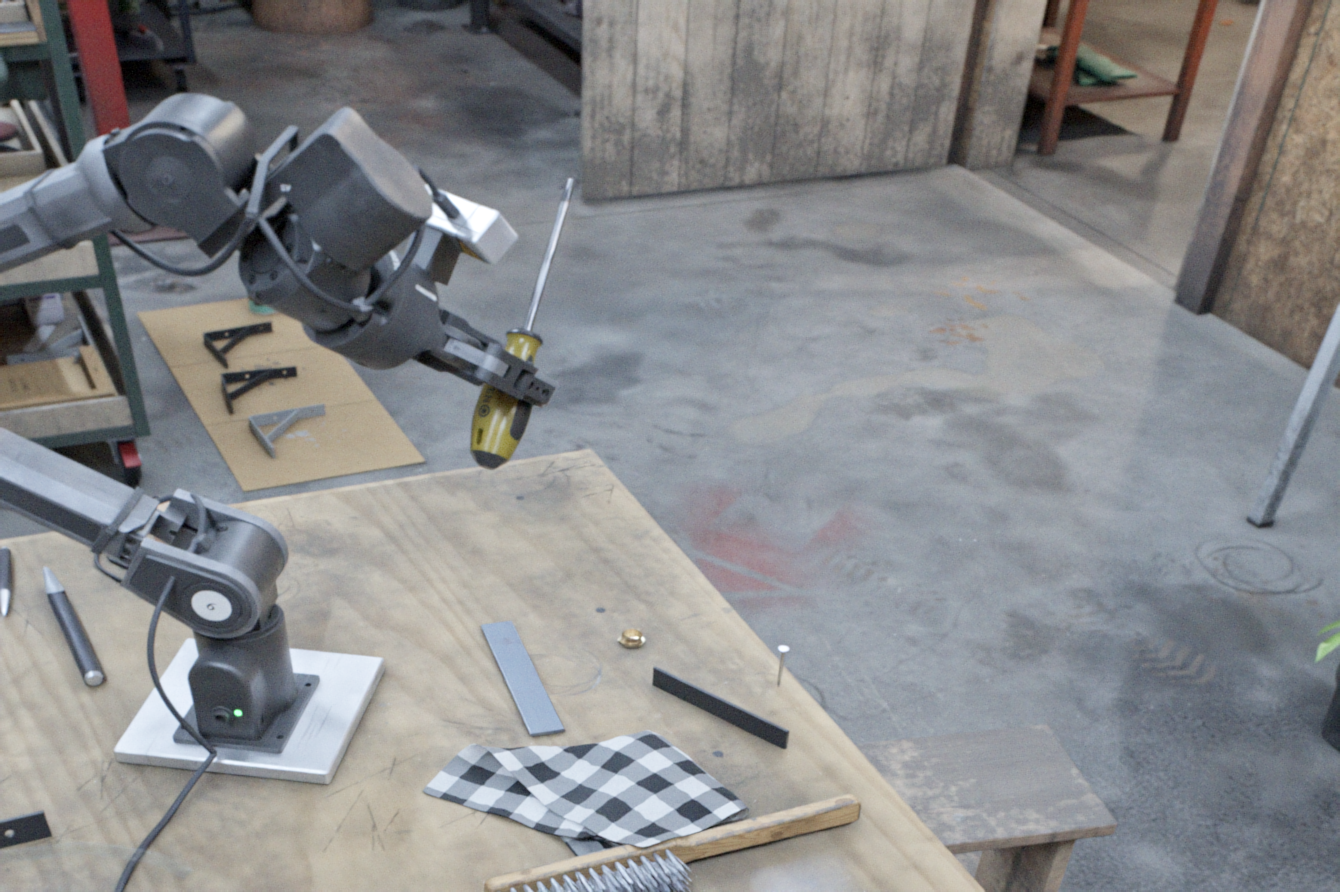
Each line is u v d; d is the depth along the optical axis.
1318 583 2.840
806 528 2.936
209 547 1.076
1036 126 4.723
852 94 4.158
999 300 3.748
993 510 3.005
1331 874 2.255
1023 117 4.783
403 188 0.883
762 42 3.980
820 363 3.465
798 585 2.789
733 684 1.247
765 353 3.496
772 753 1.183
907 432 3.233
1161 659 2.647
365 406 3.247
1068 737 2.479
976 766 1.643
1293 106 3.334
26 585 1.326
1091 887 2.221
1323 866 2.268
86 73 3.611
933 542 2.911
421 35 5.261
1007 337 3.593
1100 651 2.660
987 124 4.333
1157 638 2.694
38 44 2.356
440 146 4.450
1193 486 3.095
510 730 1.196
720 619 1.316
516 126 4.596
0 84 2.309
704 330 3.577
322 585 1.338
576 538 1.406
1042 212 4.190
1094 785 2.392
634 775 1.119
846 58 4.082
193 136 0.851
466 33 5.293
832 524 2.950
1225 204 3.528
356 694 1.201
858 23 4.026
